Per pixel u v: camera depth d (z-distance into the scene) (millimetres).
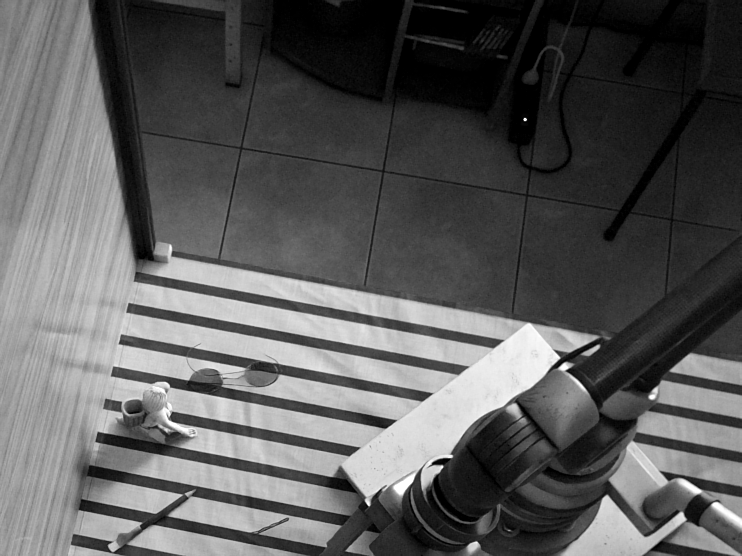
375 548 761
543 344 1202
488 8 1933
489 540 1104
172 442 1196
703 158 2168
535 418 666
